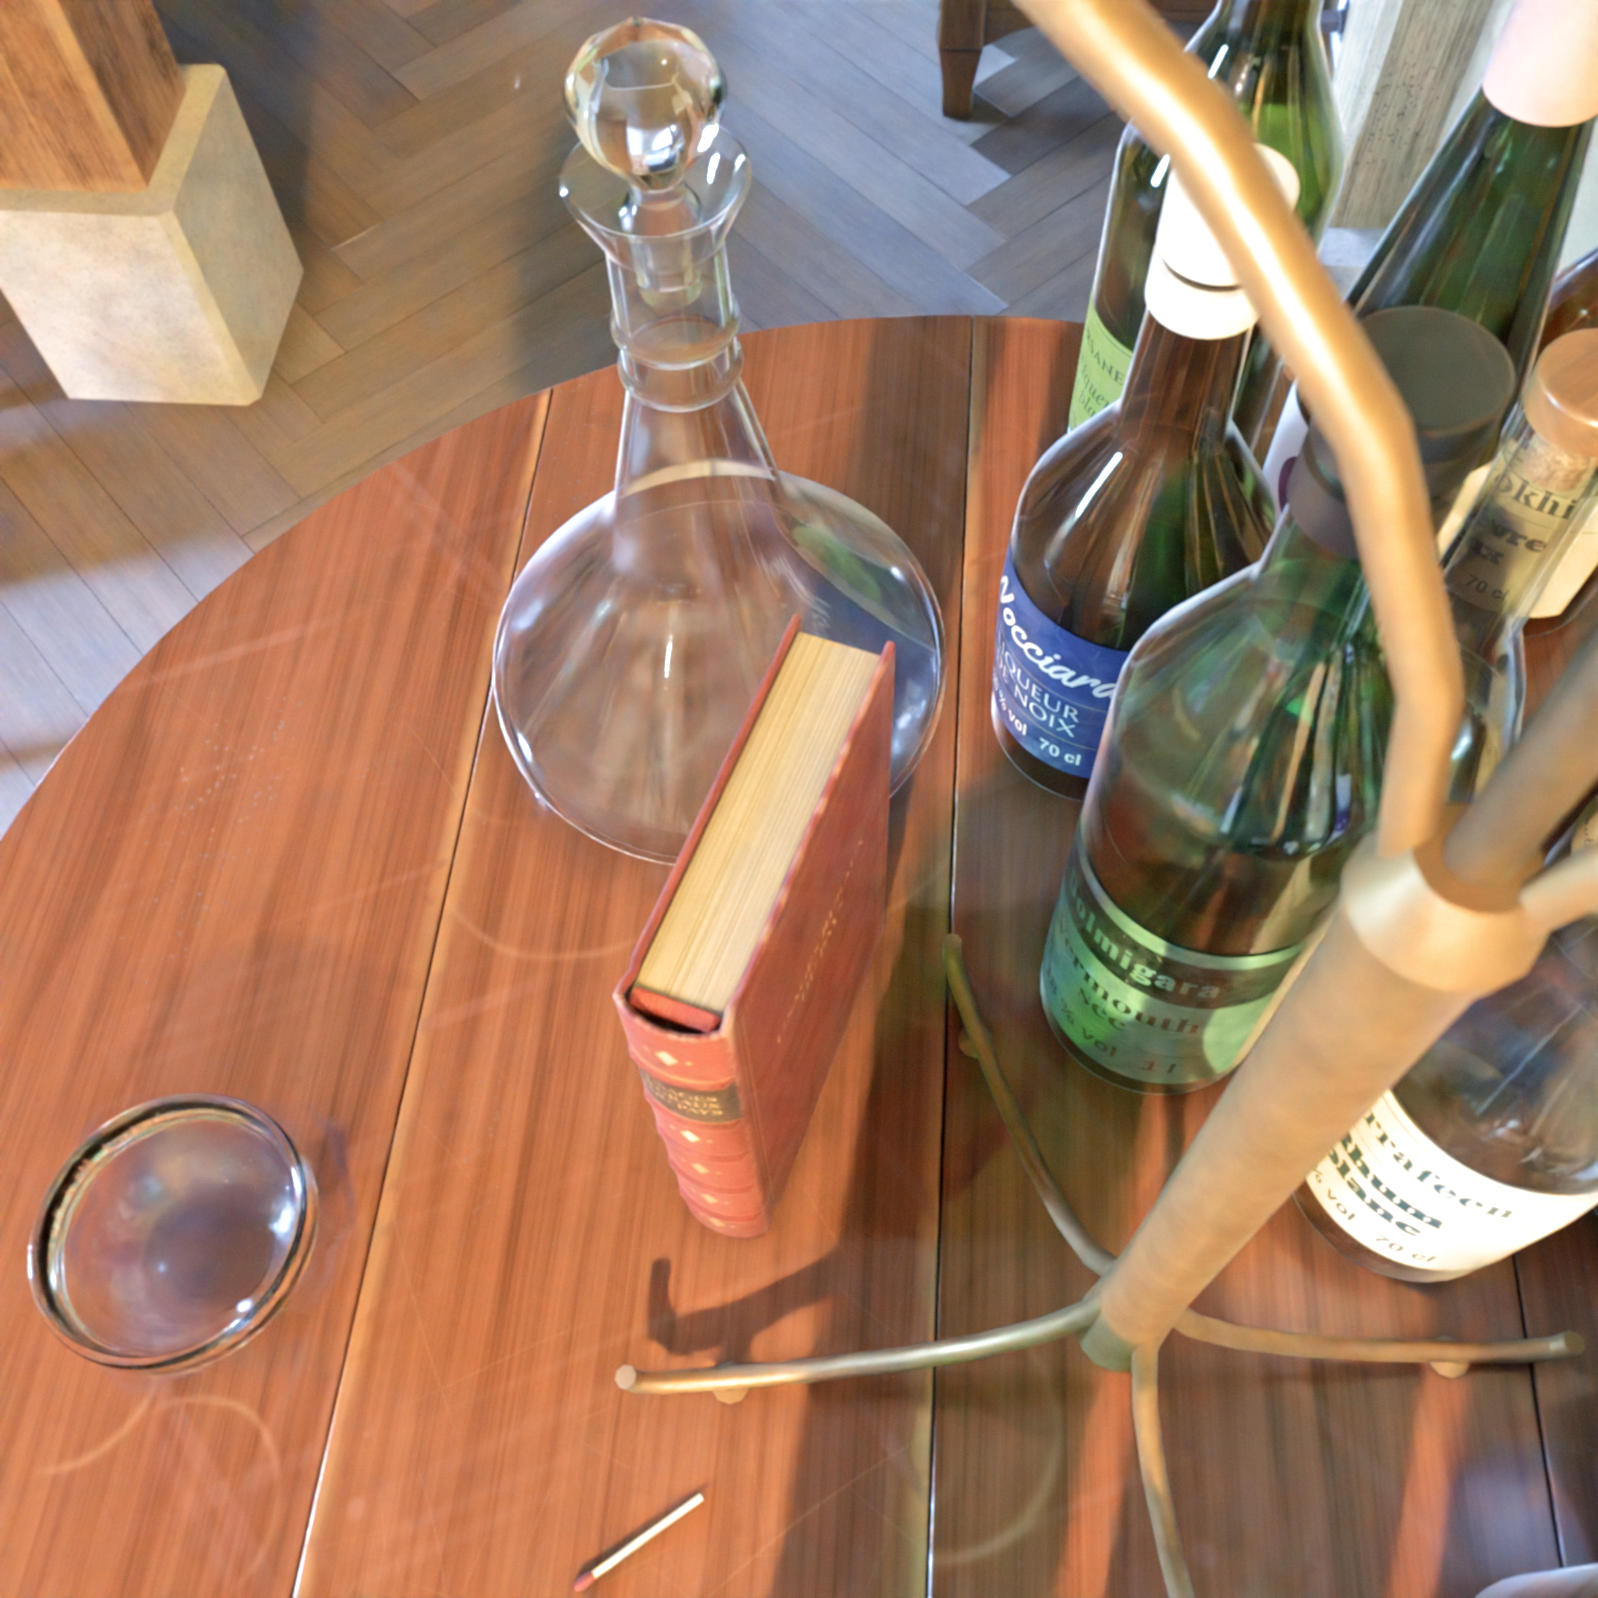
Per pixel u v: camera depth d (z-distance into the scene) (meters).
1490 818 0.179
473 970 0.596
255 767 0.645
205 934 0.608
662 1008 0.380
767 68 2.026
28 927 0.612
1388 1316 0.523
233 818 0.633
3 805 1.517
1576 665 0.158
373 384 1.777
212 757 0.648
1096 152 1.926
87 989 0.598
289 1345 0.531
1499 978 0.196
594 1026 0.583
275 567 0.696
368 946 0.603
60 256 1.595
